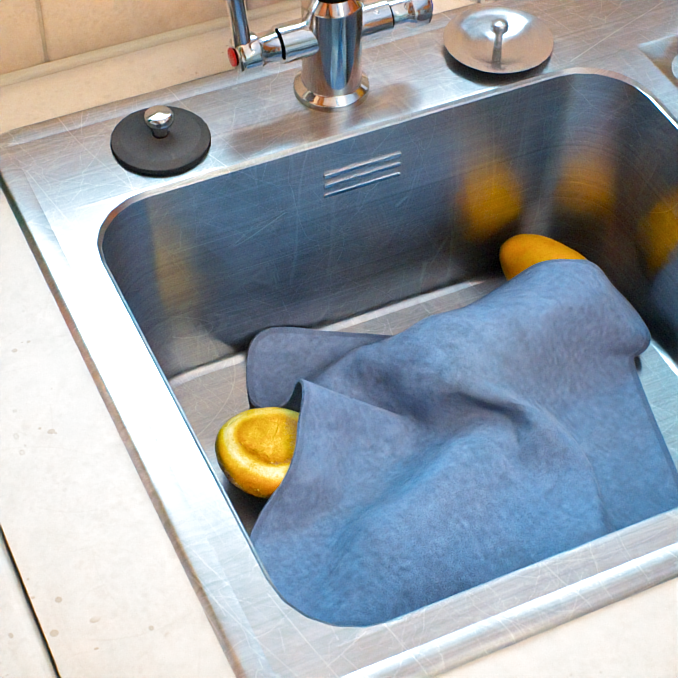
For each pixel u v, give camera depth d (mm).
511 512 1063
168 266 1106
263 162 1083
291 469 1069
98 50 1155
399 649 823
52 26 1125
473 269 1243
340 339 1201
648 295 1203
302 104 1121
